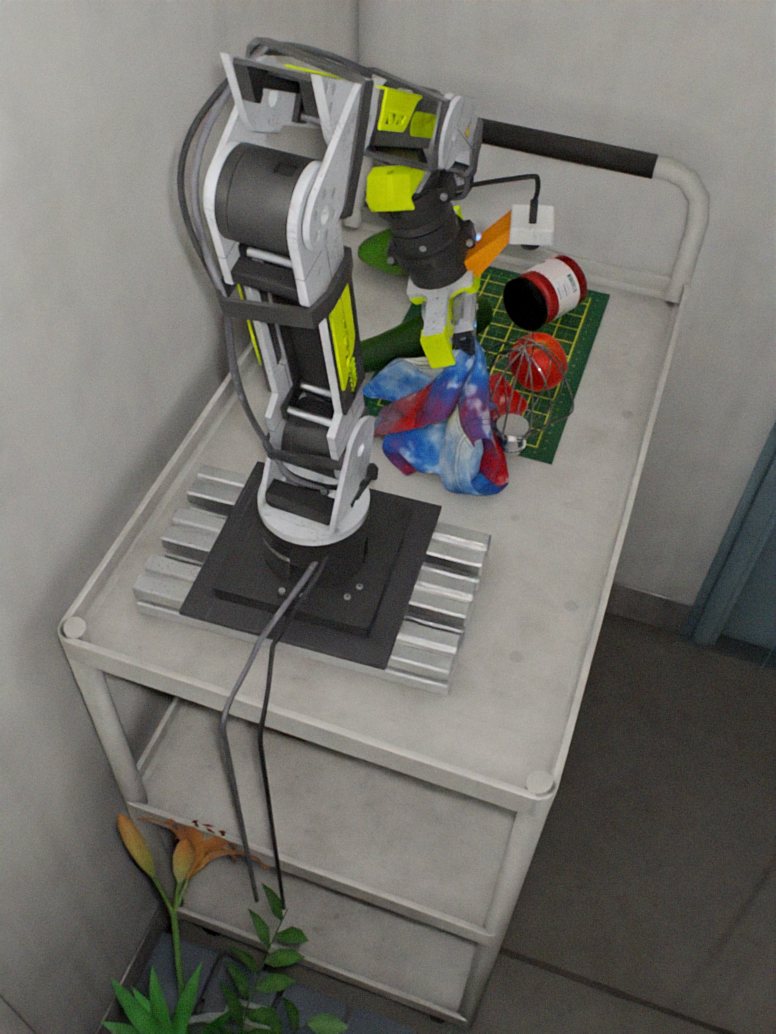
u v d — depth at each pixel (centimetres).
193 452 106.1
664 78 119.3
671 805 170.2
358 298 123.8
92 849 118.6
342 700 88.5
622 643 190.5
